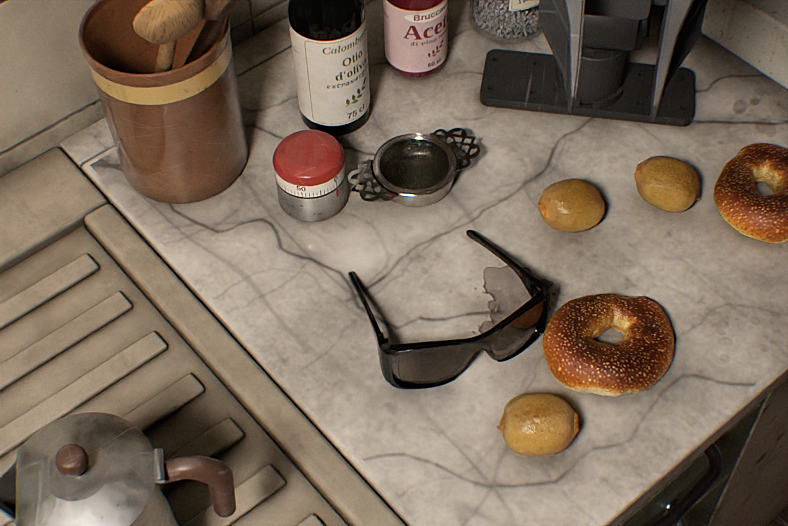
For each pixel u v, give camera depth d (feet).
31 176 3.481
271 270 3.246
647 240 3.281
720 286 3.179
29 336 3.177
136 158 3.262
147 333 3.174
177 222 3.359
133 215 3.379
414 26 3.504
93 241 3.374
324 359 3.064
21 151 3.492
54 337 3.149
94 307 3.207
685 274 3.206
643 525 3.619
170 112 3.089
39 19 3.233
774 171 3.331
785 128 3.532
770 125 3.541
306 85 3.401
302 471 2.907
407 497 2.819
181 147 3.202
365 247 3.289
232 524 2.828
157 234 3.334
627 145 3.503
